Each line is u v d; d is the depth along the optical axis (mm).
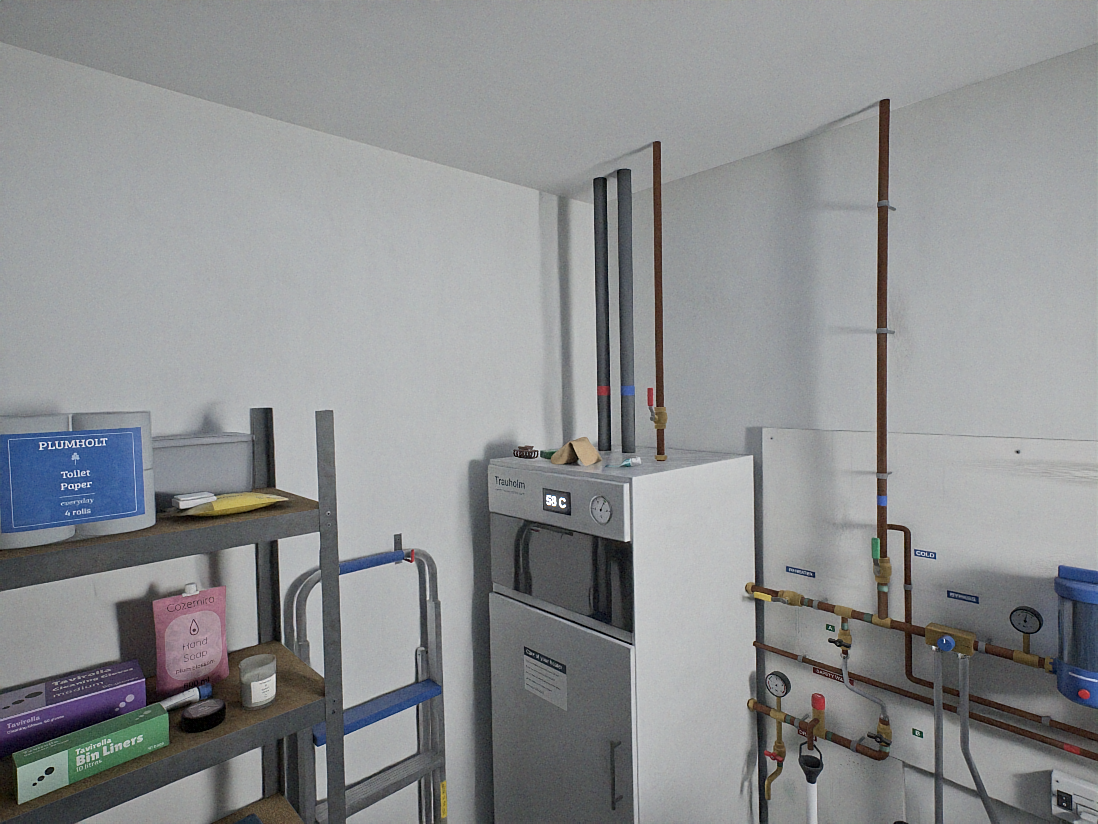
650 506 1475
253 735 1123
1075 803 1303
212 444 1250
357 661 1657
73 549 944
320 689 1242
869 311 1582
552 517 1613
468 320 1882
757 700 1865
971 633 1397
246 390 1456
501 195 1961
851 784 1658
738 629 1757
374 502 1681
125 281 1296
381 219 1682
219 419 1418
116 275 1286
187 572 1381
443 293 1819
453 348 1846
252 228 1460
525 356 2040
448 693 1856
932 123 1466
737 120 1554
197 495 1130
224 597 1312
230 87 1337
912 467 1510
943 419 1474
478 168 1848
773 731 1813
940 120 1454
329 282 1587
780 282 1750
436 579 1747
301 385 1542
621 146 1702
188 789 1394
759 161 1781
